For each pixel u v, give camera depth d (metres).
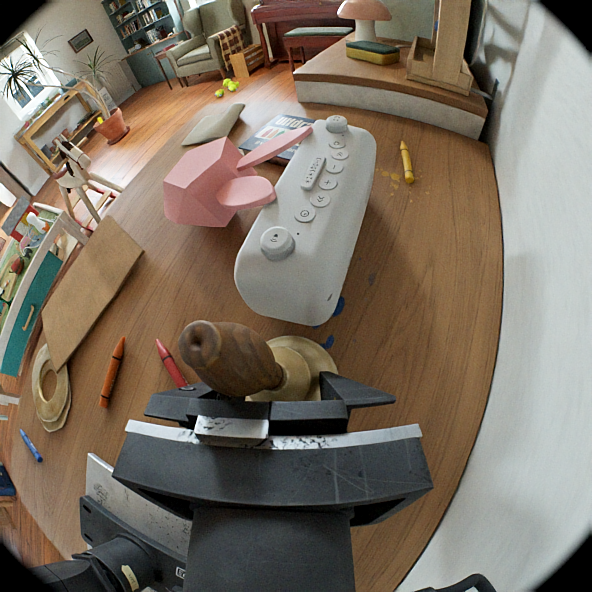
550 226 0.135
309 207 0.162
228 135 0.371
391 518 0.146
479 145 0.293
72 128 2.331
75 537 0.144
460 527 0.109
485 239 0.231
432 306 0.214
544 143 0.135
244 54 1.840
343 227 0.161
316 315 0.173
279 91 1.785
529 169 0.171
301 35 1.389
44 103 1.668
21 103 2.439
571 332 0.094
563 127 0.099
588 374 0.068
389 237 0.248
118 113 1.800
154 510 0.161
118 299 0.271
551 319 0.119
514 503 0.077
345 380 0.127
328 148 0.187
